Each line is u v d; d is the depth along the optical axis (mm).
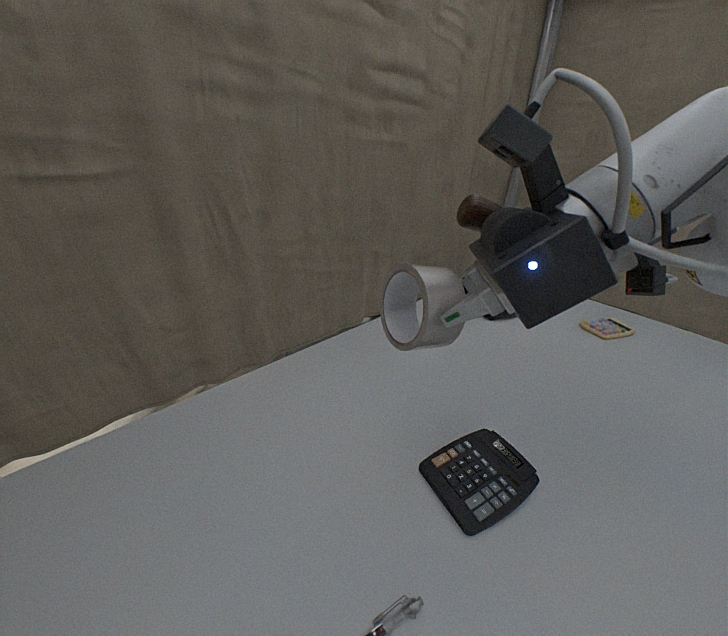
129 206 363
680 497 361
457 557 308
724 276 165
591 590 274
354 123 536
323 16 423
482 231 256
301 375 588
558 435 467
